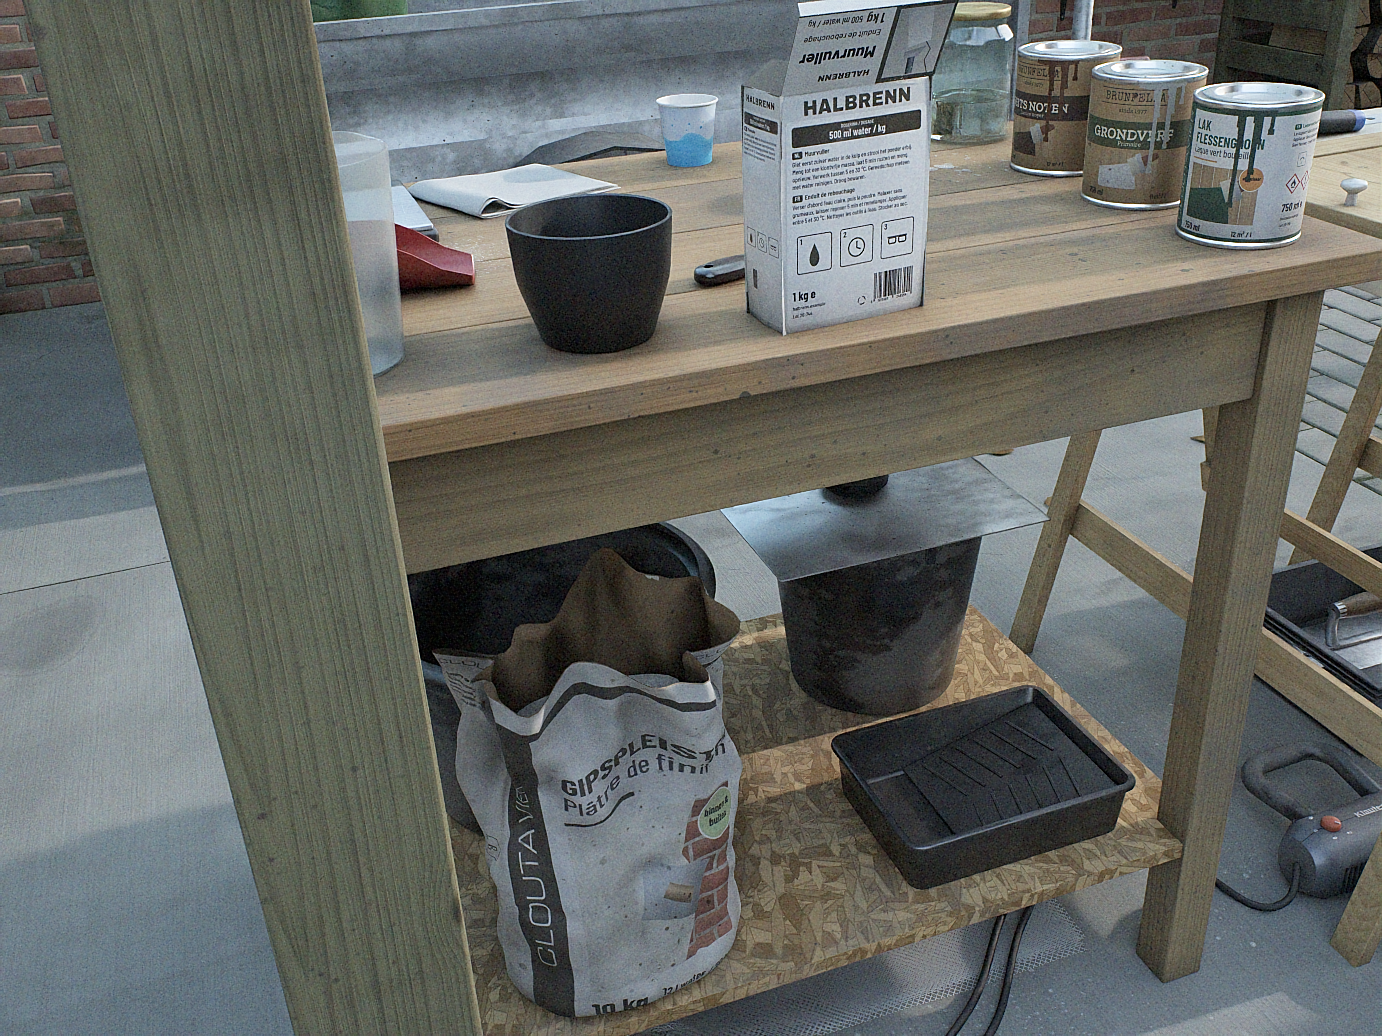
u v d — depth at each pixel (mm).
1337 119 1703
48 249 3777
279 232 538
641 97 2820
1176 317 1040
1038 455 2682
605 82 2780
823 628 1559
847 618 1531
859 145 926
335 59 2571
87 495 2720
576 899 1152
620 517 989
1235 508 1207
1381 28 4436
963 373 1040
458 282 1087
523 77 2718
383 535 611
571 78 2753
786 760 1540
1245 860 1643
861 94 911
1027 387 1068
